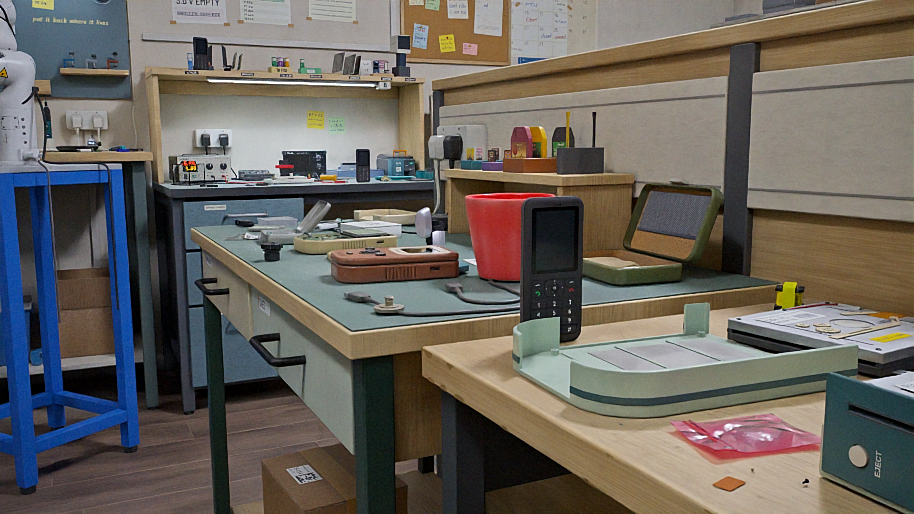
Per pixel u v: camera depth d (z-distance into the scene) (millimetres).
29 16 2949
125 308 2348
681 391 495
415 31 3625
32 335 3100
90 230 3144
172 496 2105
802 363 530
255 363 2803
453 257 946
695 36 1018
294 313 852
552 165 1210
